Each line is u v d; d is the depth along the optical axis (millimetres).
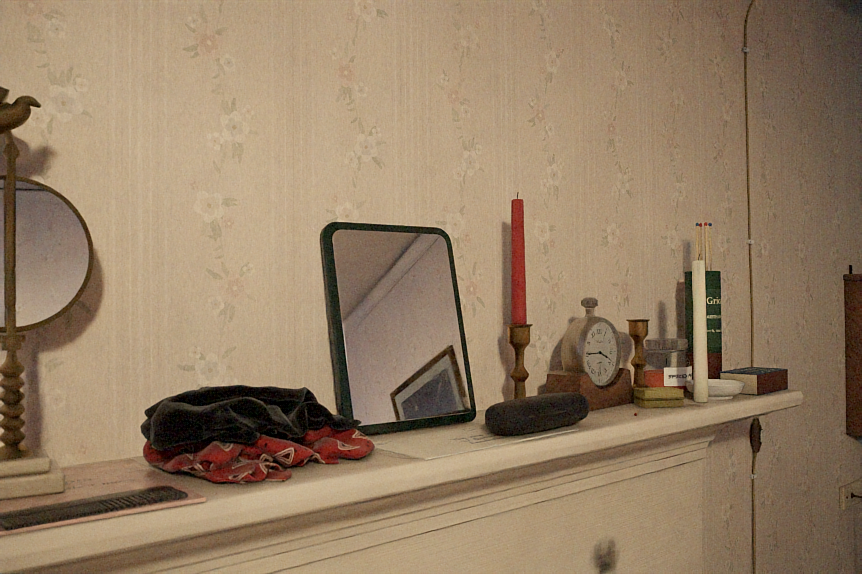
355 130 943
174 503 574
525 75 1144
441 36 1037
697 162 1451
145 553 638
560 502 1027
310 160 901
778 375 1239
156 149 783
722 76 1519
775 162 1658
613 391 1084
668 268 1380
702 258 1322
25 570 511
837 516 1839
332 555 787
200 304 811
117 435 752
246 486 636
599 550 1080
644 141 1339
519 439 833
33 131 707
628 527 1125
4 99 610
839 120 1886
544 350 1160
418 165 1007
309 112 901
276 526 721
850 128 1930
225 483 648
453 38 1052
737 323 1537
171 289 791
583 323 1067
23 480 588
